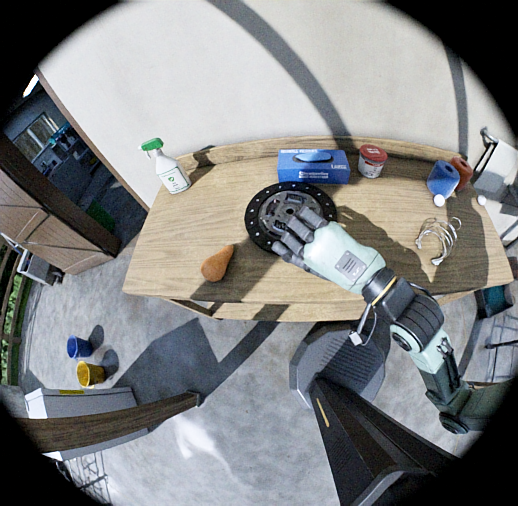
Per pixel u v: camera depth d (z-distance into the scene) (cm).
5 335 144.2
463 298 94.8
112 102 46.7
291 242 31.7
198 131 65.0
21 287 204.7
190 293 52.1
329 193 57.4
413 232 45.3
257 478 75.6
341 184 58.2
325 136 60.0
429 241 42.7
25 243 117.9
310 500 57.6
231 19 25.7
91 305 169.9
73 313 172.1
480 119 26.6
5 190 62.8
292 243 31.5
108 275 182.2
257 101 53.0
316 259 28.0
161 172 62.9
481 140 34.0
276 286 48.0
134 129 60.7
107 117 52.3
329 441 26.9
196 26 26.9
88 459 81.4
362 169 56.2
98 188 299.1
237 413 103.3
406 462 9.7
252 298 47.9
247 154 71.2
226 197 65.7
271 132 64.6
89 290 180.6
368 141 56.9
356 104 47.6
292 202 56.0
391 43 22.6
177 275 55.7
